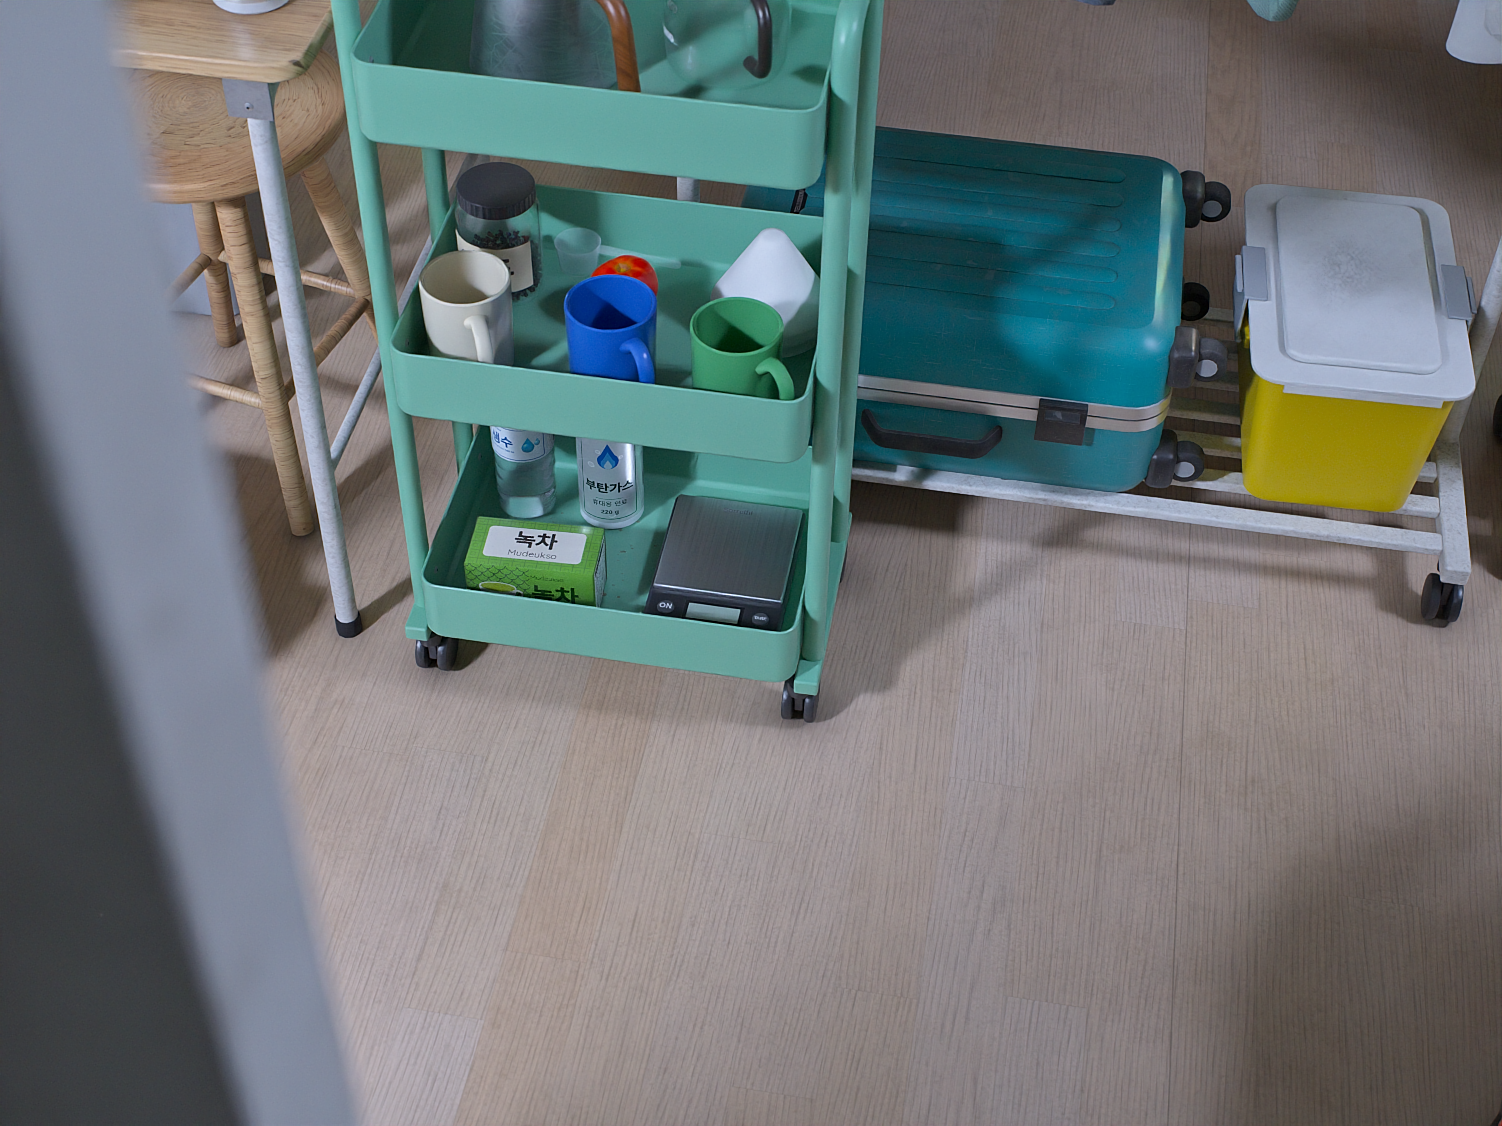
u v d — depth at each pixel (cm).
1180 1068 188.7
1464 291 221.8
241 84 174.4
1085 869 203.8
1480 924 200.1
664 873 202.6
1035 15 312.2
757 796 209.3
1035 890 201.9
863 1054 189.1
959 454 220.4
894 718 216.7
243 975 30.1
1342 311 218.2
